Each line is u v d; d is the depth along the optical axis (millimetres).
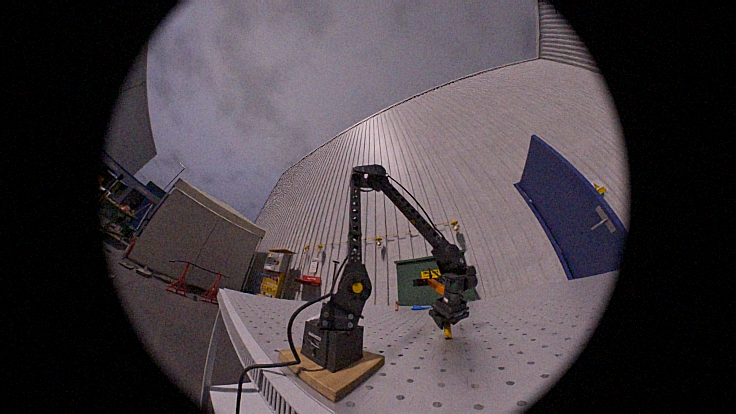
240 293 530
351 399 80
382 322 500
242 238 3151
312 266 2460
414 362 165
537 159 807
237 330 182
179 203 1821
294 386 88
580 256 399
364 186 520
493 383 59
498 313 323
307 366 125
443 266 384
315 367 127
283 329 278
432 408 55
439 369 128
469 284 291
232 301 354
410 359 178
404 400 76
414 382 108
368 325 450
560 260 623
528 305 268
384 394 90
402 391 93
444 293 310
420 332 335
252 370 103
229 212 2957
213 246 2361
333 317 192
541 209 929
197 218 2167
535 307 222
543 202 874
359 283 242
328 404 68
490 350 134
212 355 251
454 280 297
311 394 80
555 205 697
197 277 1768
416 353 200
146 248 951
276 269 2281
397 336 319
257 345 159
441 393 75
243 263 2929
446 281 318
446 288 309
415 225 426
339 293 222
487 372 83
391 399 80
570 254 520
